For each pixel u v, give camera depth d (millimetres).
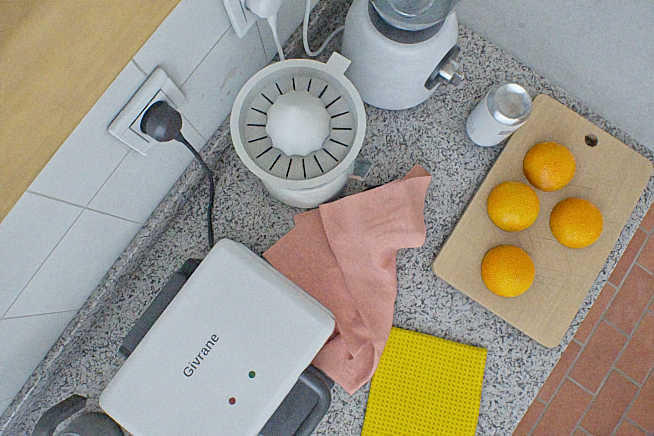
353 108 507
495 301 624
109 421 608
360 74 610
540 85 688
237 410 516
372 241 590
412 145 675
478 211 644
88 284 573
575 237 610
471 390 616
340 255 632
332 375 625
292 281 631
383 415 613
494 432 613
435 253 651
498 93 570
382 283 632
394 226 590
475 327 635
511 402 619
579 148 656
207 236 657
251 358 525
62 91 69
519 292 604
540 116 664
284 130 467
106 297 614
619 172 651
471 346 626
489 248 636
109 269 601
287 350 526
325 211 627
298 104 453
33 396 594
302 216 659
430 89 617
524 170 649
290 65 507
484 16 760
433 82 599
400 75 573
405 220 592
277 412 582
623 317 1509
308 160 509
